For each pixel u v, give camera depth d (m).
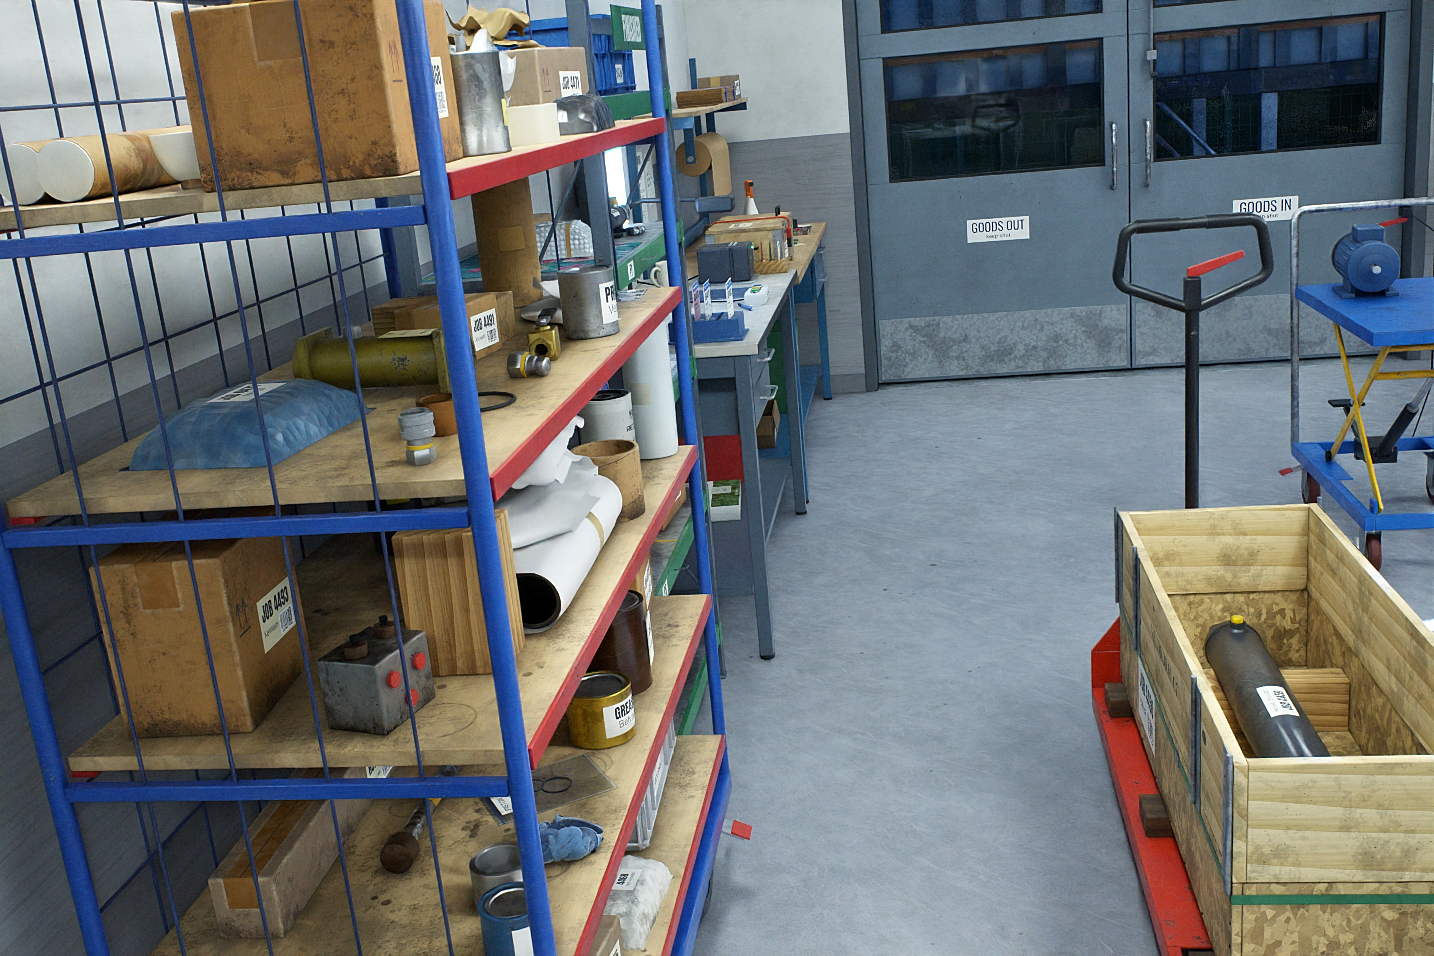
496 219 2.409
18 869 1.589
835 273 6.936
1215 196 6.716
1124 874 2.814
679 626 2.556
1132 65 6.599
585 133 2.000
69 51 1.764
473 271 2.933
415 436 1.450
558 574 1.780
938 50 6.697
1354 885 2.027
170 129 1.608
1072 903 2.736
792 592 4.488
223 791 1.514
